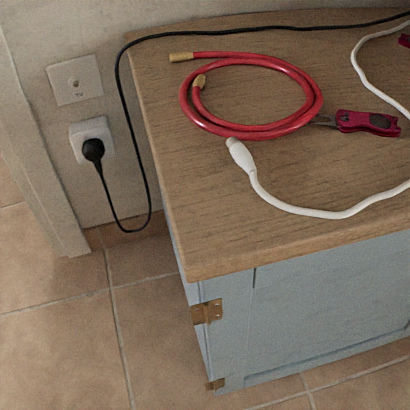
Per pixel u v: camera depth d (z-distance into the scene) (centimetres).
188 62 51.3
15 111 62.6
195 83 46.8
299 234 36.6
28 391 82.1
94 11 53.8
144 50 53.6
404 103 46.4
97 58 60.7
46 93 63.1
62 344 87.6
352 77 49.1
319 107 43.7
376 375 81.7
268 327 53.8
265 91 47.4
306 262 41.0
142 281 95.2
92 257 98.8
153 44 54.4
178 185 39.9
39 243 101.6
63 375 83.9
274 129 42.2
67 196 83.9
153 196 91.1
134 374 83.9
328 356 70.7
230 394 81.3
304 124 42.7
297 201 38.5
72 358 85.9
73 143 69.1
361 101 46.4
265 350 60.8
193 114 44.0
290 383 81.9
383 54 52.5
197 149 42.4
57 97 63.5
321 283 47.3
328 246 38.0
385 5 62.8
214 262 35.5
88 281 95.5
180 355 85.8
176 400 80.9
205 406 80.2
